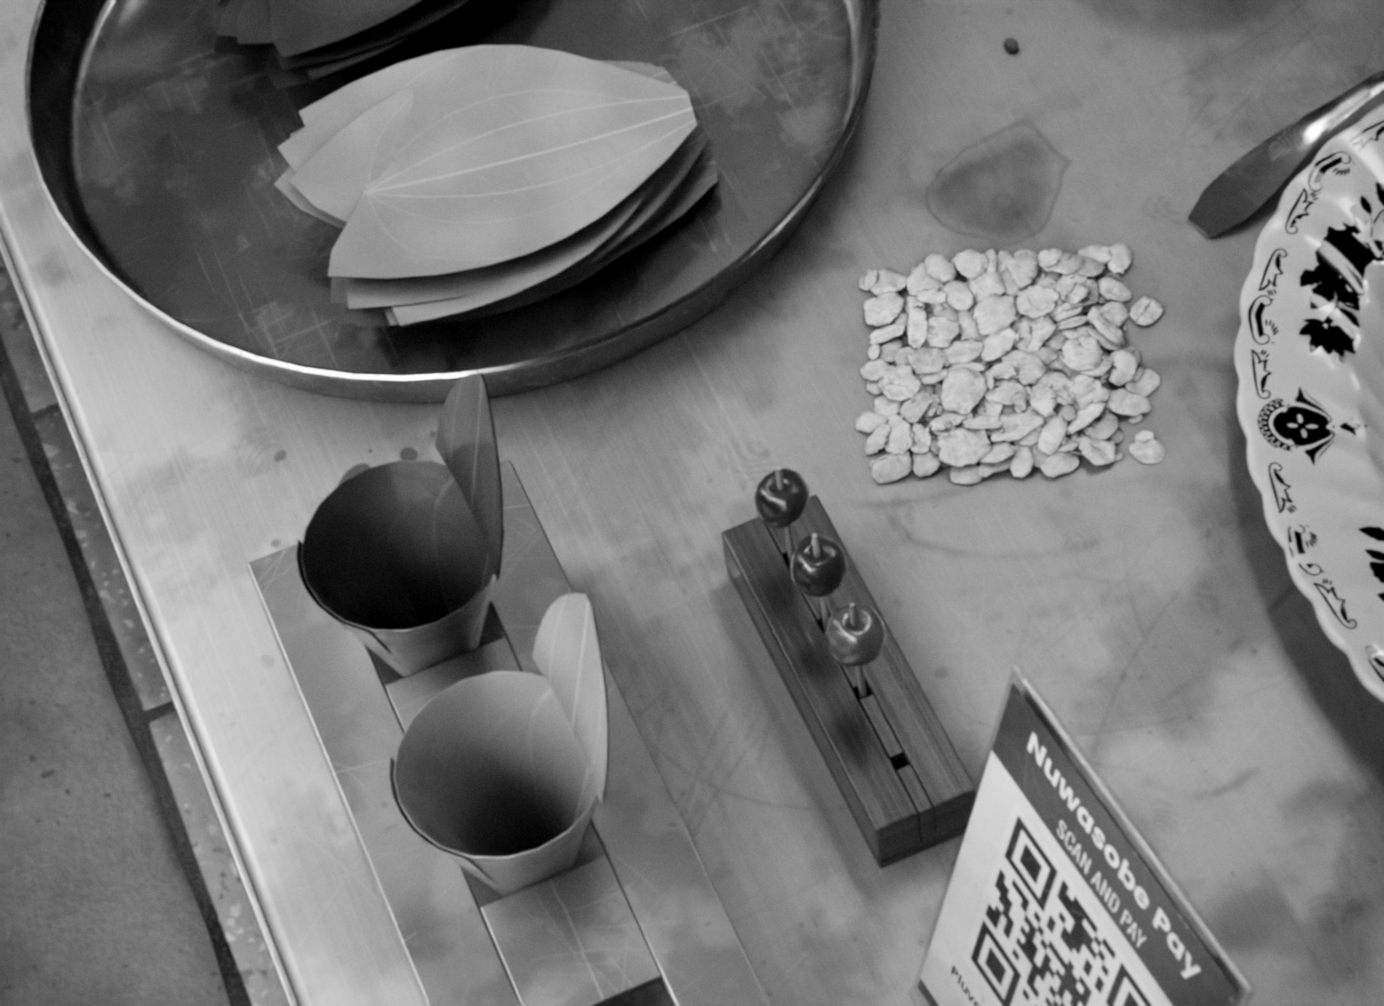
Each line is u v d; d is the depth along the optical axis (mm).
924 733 970
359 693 957
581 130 1111
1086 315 1078
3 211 1150
